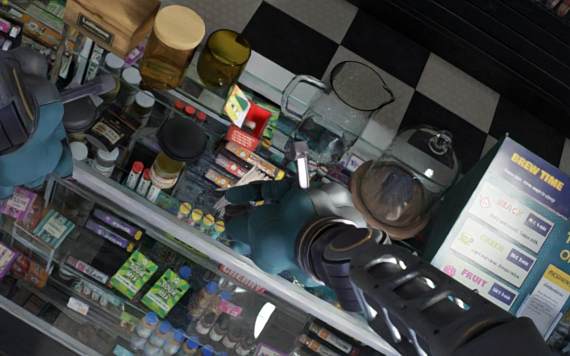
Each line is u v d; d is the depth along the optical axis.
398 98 2.994
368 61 3.033
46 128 0.916
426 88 3.067
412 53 3.132
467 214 1.410
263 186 1.254
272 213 1.127
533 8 2.859
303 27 3.007
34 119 0.847
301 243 1.061
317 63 2.944
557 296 1.425
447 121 3.023
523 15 2.916
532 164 1.402
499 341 0.672
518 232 1.414
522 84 3.114
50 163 0.942
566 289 1.424
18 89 0.745
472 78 3.180
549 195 1.408
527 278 1.423
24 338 1.957
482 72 3.145
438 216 1.534
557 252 1.419
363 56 3.037
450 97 3.088
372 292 0.854
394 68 3.061
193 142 1.401
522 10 2.884
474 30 3.027
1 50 0.909
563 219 1.413
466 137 3.017
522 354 0.643
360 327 1.378
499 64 3.093
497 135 3.078
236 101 1.447
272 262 1.105
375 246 0.945
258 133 1.494
